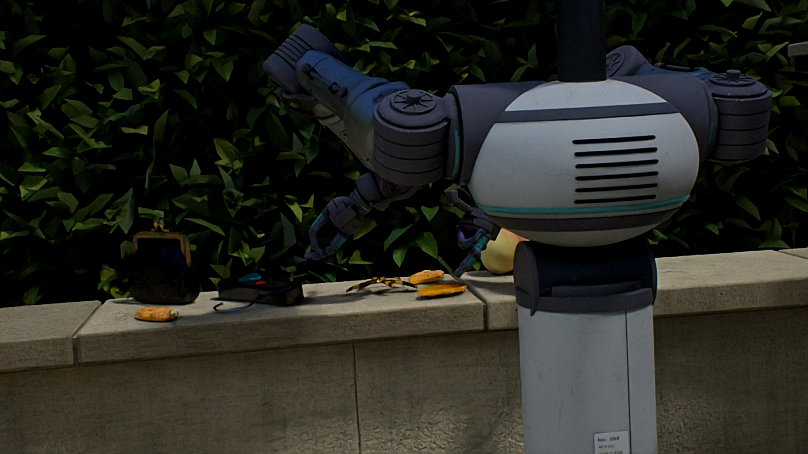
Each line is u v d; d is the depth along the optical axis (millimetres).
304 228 1828
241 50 1890
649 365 1146
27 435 1402
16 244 1782
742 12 2026
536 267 1126
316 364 1445
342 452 1463
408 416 1470
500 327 1445
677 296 1475
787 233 2117
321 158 1872
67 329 1397
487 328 1448
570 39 1108
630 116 1057
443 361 1469
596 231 1082
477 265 1889
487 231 1499
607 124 1046
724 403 1533
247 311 1453
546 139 1051
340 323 1413
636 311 1122
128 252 1773
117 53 1824
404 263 2018
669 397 1520
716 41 1907
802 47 1319
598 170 1036
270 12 1935
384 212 2002
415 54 1979
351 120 1154
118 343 1376
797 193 1931
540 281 1124
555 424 1135
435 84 1964
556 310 1115
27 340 1360
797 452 1556
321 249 1493
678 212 2043
